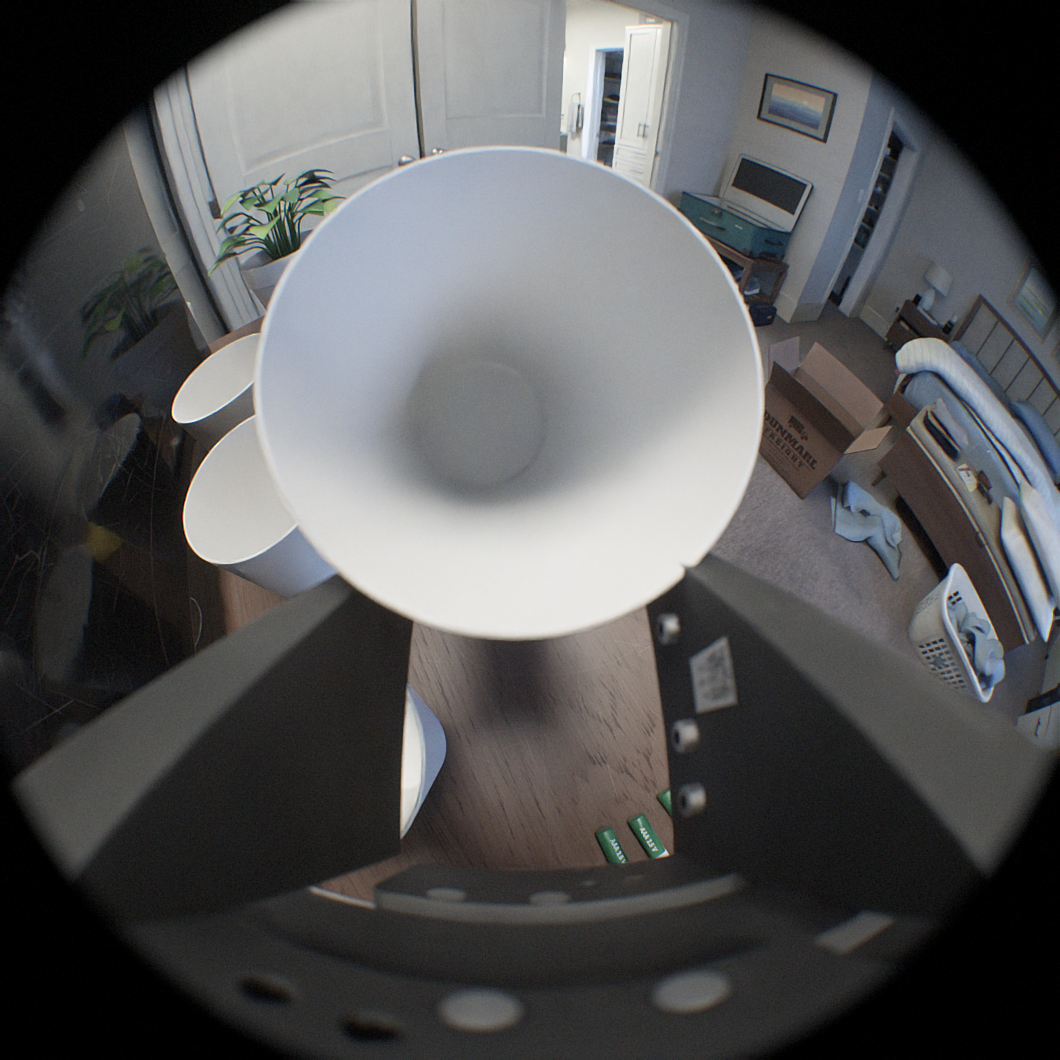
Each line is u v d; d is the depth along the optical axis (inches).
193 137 15.95
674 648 2.78
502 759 7.88
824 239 58.47
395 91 26.94
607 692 8.67
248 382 9.42
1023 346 34.03
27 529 2.10
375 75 23.00
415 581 2.69
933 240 49.52
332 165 33.36
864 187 42.99
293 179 10.85
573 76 76.95
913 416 50.87
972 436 38.12
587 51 61.61
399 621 3.24
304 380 2.44
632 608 2.58
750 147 55.82
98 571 3.80
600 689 8.71
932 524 43.15
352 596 2.39
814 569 47.18
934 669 37.51
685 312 2.89
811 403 41.97
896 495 55.08
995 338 44.75
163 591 5.77
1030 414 35.95
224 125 17.26
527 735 8.17
